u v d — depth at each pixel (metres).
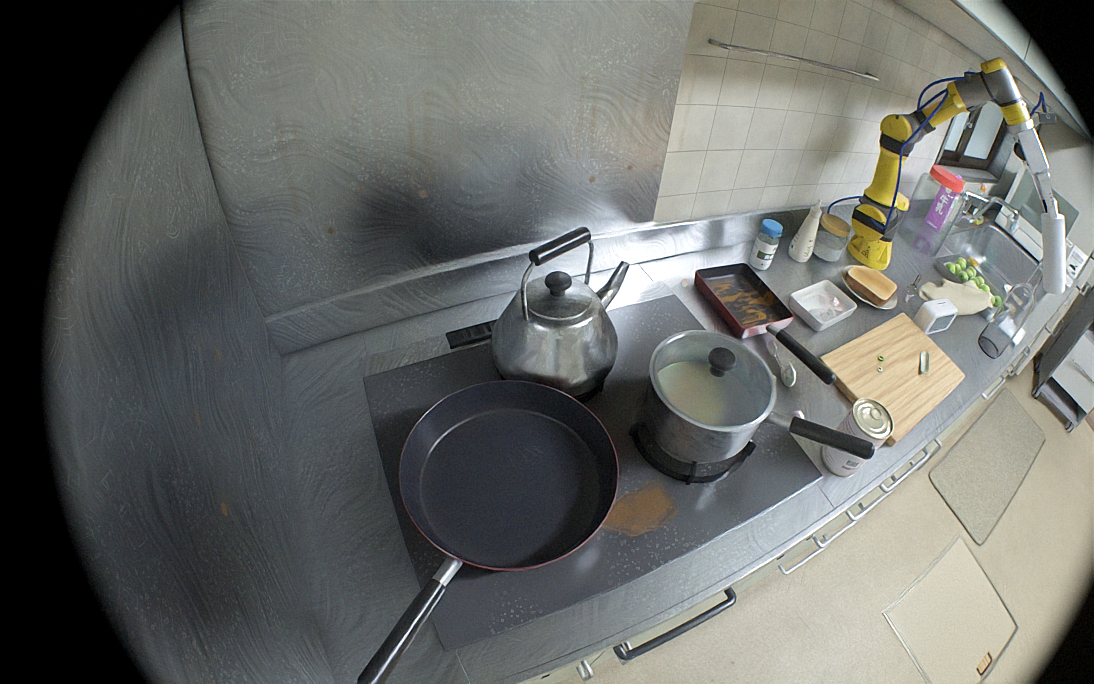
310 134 0.529
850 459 0.657
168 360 0.309
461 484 0.582
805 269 1.069
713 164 0.903
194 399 0.351
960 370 0.867
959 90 0.638
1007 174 1.651
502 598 0.526
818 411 0.777
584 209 0.856
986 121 1.383
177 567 0.227
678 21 0.633
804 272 1.059
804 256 1.069
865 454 0.529
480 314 0.857
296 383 0.711
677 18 0.628
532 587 0.540
